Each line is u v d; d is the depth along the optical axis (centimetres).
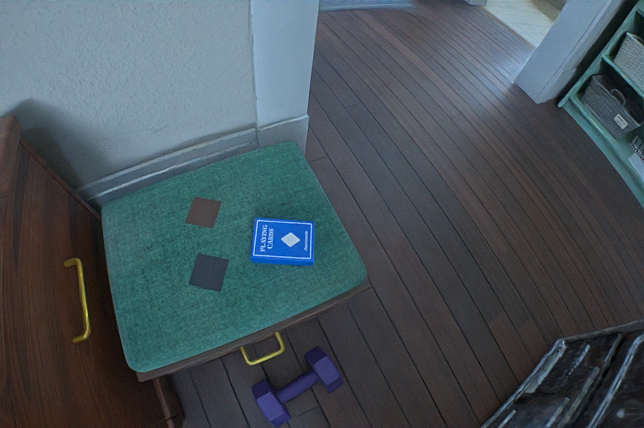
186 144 58.9
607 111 106.7
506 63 144.5
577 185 99.9
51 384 22.1
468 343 66.0
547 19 227.0
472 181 93.2
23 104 32.4
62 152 43.6
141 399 40.0
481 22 174.0
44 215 33.3
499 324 68.8
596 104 111.7
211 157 63.2
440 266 76.5
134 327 35.0
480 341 66.3
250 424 53.4
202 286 39.2
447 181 91.9
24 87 30.7
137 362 32.9
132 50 36.7
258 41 44.2
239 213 45.7
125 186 57.1
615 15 84.1
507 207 89.2
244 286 40.0
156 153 56.7
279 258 40.6
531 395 50.0
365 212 83.0
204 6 36.6
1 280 20.1
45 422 18.3
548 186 97.0
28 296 24.6
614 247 85.6
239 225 44.6
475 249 80.0
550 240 84.2
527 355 64.3
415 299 71.3
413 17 157.2
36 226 30.6
